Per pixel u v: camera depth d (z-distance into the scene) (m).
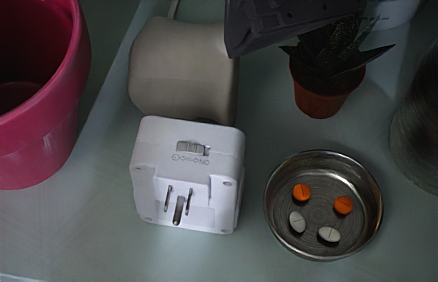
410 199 0.494
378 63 0.547
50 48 0.488
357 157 0.509
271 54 0.552
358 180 0.489
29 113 0.386
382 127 0.521
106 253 0.477
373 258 0.474
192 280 0.468
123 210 0.491
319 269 0.470
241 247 0.478
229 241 0.480
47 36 0.480
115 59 0.551
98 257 0.476
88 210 0.492
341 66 0.489
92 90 0.538
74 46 0.400
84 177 0.503
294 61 0.499
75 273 0.470
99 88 0.538
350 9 0.329
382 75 0.542
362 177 0.484
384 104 0.530
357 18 0.473
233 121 0.502
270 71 0.545
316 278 0.468
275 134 0.519
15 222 0.488
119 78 0.543
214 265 0.472
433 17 0.568
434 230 0.483
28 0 0.462
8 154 0.406
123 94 0.536
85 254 0.477
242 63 0.548
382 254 0.475
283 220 0.485
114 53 0.553
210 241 0.480
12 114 0.380
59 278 0.469
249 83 0.540
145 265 0.473
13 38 0.495
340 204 0.483
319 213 0.487
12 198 0.496
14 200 0.495
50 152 0.461
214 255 0.476
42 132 0.408
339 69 0.490
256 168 0.506
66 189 0.499
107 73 0.545
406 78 0.541
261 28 0.318
